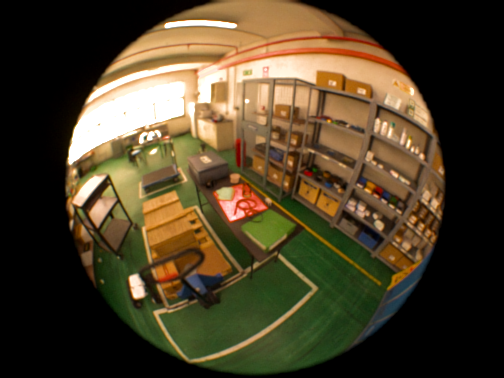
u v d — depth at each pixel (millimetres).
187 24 950
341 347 568
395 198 1306
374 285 1186
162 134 5711
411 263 973
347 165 1677
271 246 988
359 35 763
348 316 940
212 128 4183
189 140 5429
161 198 1739
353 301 1095
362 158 1446
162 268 1177
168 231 1327
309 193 2464
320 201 2318
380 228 1436
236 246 1851
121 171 3357
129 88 3505
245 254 1758
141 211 2172
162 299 1079
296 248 1845
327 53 1416
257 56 2414
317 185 2150
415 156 842
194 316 1012
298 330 929
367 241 1646
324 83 1475
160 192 2668
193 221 2147
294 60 1944
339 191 1955
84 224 885
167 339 644
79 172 2763
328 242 1903
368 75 1156
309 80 1954
